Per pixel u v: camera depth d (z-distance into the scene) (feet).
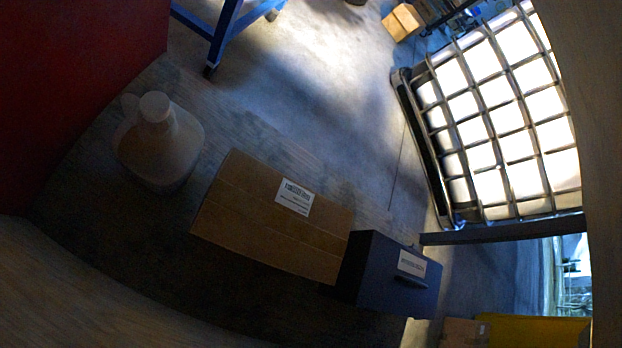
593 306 1.018
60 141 1.085
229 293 1.671
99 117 1.404
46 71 0.697
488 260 6.204
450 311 4.337
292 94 3.297
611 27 0.204
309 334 1.926
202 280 1.589
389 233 2.828
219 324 1.554
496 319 4.384
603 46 0.270
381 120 4.345
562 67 0.773
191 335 1.123
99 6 0.777
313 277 1.619
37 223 0.995
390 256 1.952
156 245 1.473
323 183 2.446
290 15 3.750
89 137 1.338
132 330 0.787
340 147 3.551
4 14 0.335
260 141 2.164
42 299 0.501
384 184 3.920
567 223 1.546
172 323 1.146
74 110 1.087
